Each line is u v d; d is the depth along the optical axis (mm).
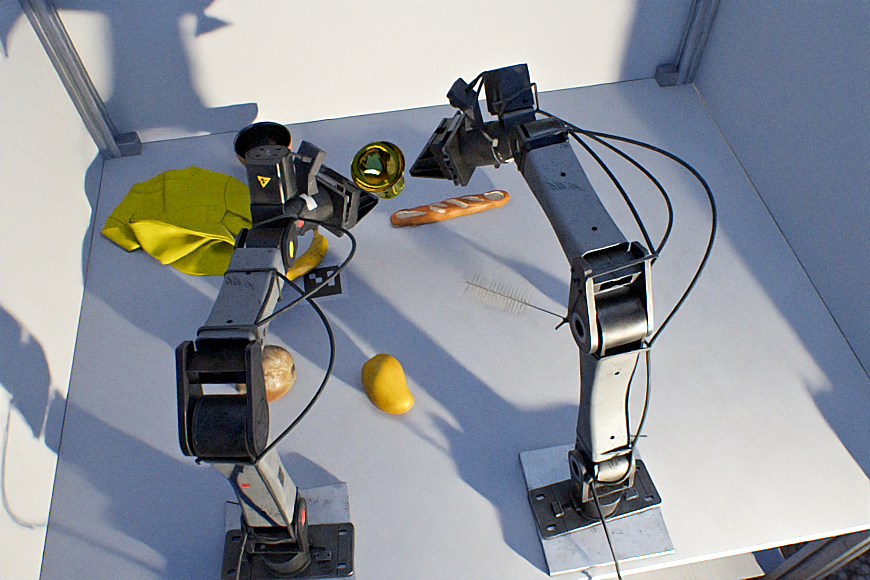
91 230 1442
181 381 726
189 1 1357
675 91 1666
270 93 1552
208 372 752
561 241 848
